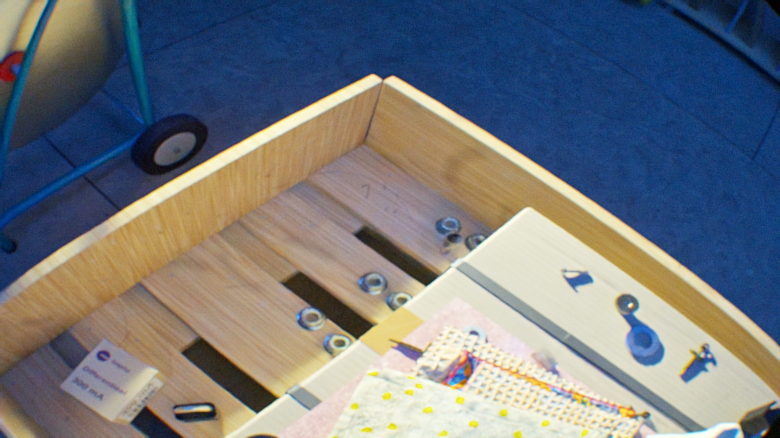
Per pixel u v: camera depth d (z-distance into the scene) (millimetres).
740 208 1290
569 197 790
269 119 1211
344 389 441
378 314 858
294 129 791
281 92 1259
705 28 1783
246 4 1423
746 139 1448
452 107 1308
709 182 1317
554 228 558
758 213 1293
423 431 402
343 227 956
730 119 1483
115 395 650
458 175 918
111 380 660
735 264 1189
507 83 1384
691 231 1220
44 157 1078
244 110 1215
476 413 413
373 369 444
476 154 852
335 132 898
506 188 864
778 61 1681
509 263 529
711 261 1182
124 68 1240
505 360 467
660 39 1649
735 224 1257
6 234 971
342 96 830
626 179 1271
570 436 410
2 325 609
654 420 458
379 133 972
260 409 883
